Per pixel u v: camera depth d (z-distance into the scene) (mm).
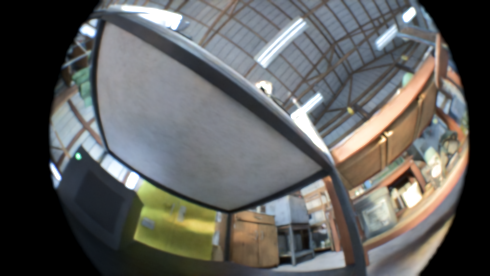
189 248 694
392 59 2010
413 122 377
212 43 2474
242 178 634
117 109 311
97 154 646
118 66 196
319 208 2531
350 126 3003
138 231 472
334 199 559
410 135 456
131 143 457
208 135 434
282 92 3554
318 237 2090
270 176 624
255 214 1519
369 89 2662
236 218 1313
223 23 2114
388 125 444
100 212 111
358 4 1350
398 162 1266
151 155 518
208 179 649
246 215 1419
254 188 717
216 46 2543
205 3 1769
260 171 590
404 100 355
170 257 351
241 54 2803
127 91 273
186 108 355
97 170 173
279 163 550
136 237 421
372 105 2539
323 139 3637
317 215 2485
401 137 467
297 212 1822
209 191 765
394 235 182
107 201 162
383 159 589
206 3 1765
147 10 194
